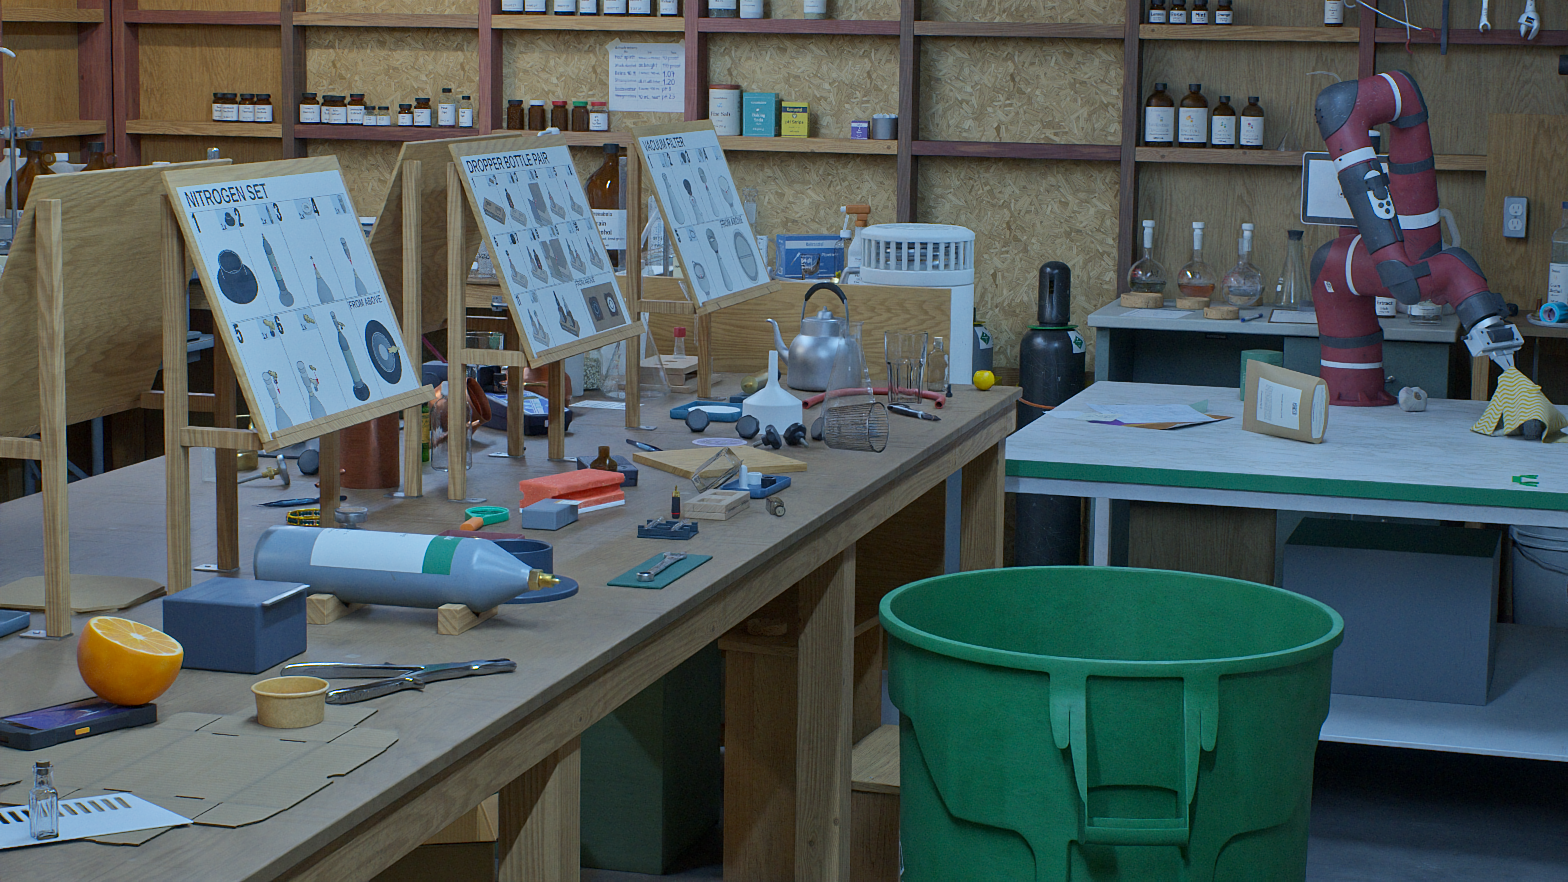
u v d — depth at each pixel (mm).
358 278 3429
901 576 5424
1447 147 7214
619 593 3318
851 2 7591
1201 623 3992
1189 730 3431
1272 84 7313
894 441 4565
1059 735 3436
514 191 4001
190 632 2892
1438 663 5554
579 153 7863
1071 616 4040
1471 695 5544
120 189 3128
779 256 7452
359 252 3456
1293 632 3861
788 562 3764
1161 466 5297
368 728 2658
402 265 4059
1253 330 6819
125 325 3293
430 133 7882
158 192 3220
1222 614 3971
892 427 4724
